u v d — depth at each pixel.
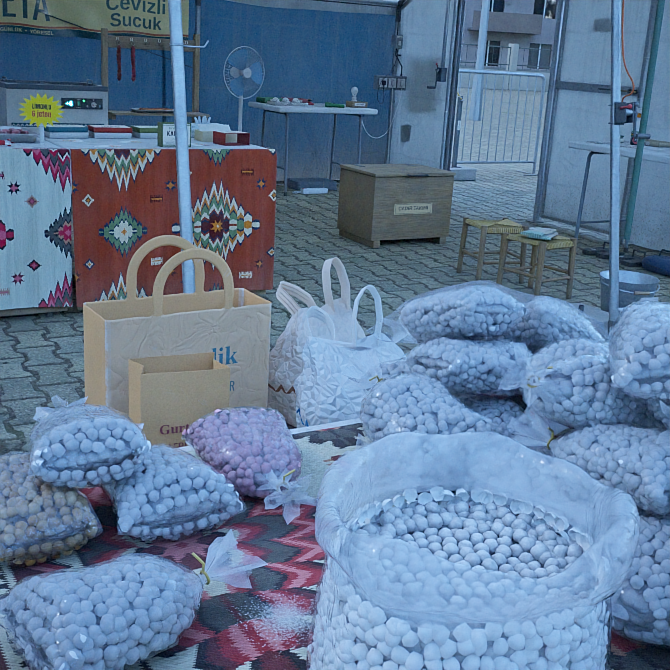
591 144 5.978
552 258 6.165
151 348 1.377
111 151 4.117
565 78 7.138
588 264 6.038
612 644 0.807
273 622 0.809
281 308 4.600
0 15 7.131
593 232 7.208
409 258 5.888
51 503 0.873
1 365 3.577
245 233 4.534
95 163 4.095
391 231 6.157
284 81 8.553
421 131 8.783
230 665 0.750
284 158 8.754
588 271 5.835
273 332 4.198
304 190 8.202
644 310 0.907
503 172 10.704
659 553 0.800
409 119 8.918
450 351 1.084
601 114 6.862
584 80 6.976
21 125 6.678
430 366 1.110
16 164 3.934
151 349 1.378
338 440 1.195
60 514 0.881
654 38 4.202
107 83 7.391
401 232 6.199
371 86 9.013
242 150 4.429
